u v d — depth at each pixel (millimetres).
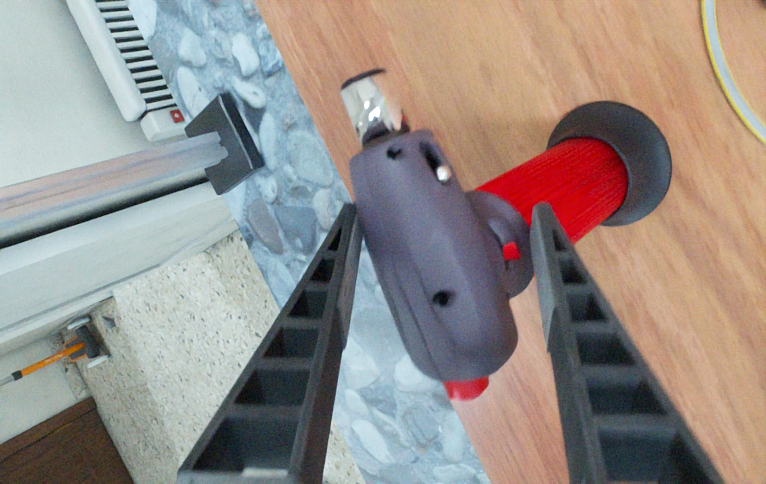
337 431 2144
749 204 263
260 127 451
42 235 1048
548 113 305
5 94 914
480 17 311
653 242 294
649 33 265
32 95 938
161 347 2806
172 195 1139
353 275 184
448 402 424
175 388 2860
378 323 442
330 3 368
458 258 178
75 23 1016
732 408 297
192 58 474
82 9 960
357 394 486
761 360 281
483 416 403
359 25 360
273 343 151
